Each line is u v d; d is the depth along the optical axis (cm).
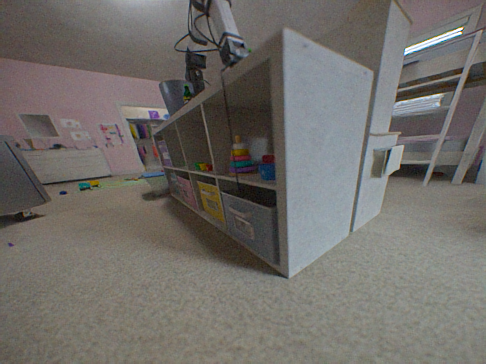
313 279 50.3
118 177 353.1
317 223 52.5
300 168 40.1
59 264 66.9
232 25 49.4
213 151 65.1
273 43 29.9
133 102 384.5
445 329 35.0
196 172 86.6
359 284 47.4
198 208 106.4
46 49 261.1
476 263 51.9
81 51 272.0
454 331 34.5
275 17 230.2
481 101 191.5
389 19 46.2
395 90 61.2
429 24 201.6
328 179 49.3
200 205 106.6
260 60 33.2
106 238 85.9
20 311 46.7
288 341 34.9
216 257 64.1
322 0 208.4
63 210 141.3
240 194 75.1
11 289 55.3
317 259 58.9
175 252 69.3
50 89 311.4
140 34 243.7
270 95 55.2
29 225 112.2
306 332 36.3
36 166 296.9
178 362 32.7
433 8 195.9
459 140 131.2
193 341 36.1
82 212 132.0
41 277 60.0
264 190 83.0
